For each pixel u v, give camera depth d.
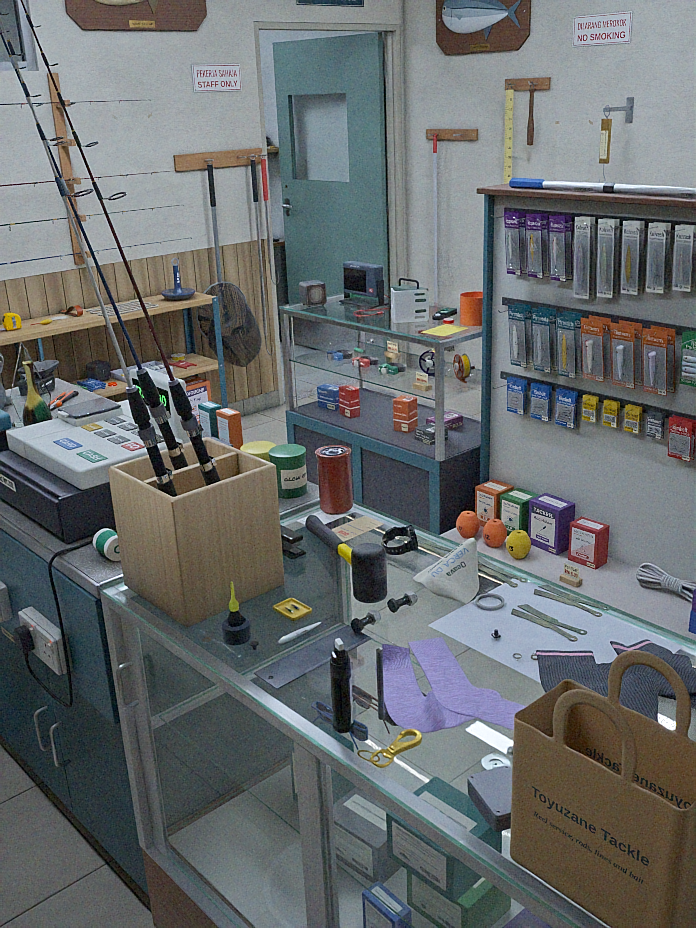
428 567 1.722
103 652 1.829
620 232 2.858
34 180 4.396
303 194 6.567
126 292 4.860
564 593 1.678
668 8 4.437
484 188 3.108
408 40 5.648
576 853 1.023
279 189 6.932
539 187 3.000
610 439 3.095
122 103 4.589
